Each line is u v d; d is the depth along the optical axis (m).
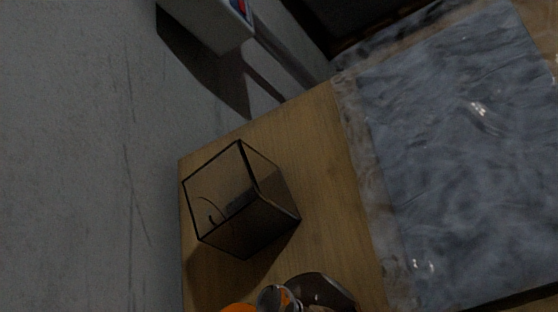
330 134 0.573
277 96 1.157
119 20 0.745
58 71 0.595
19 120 0.519
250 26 0.864
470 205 0.447
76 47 0.640
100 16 0.709
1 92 0.514
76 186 0.547
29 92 0.545
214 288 0.573
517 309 0.404
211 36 0.857
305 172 0.571
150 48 0.785
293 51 1.398
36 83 0.559
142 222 0.611
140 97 0.711
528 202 0.422
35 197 0.497
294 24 1.515
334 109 0.585
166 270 0.612
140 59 0.750
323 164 0.562
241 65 1.056
